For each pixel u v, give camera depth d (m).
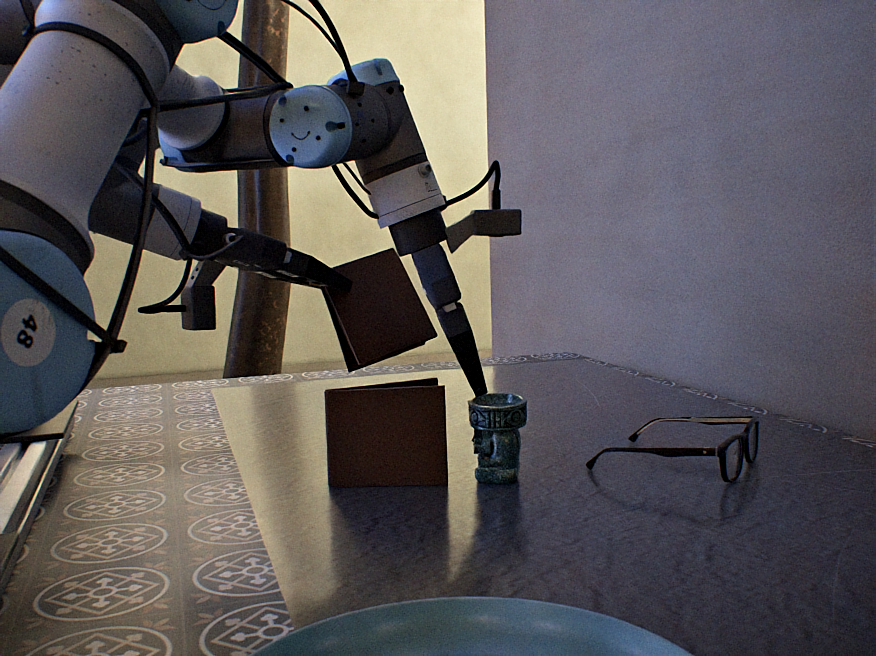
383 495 0.795
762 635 0.511
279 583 0.606
